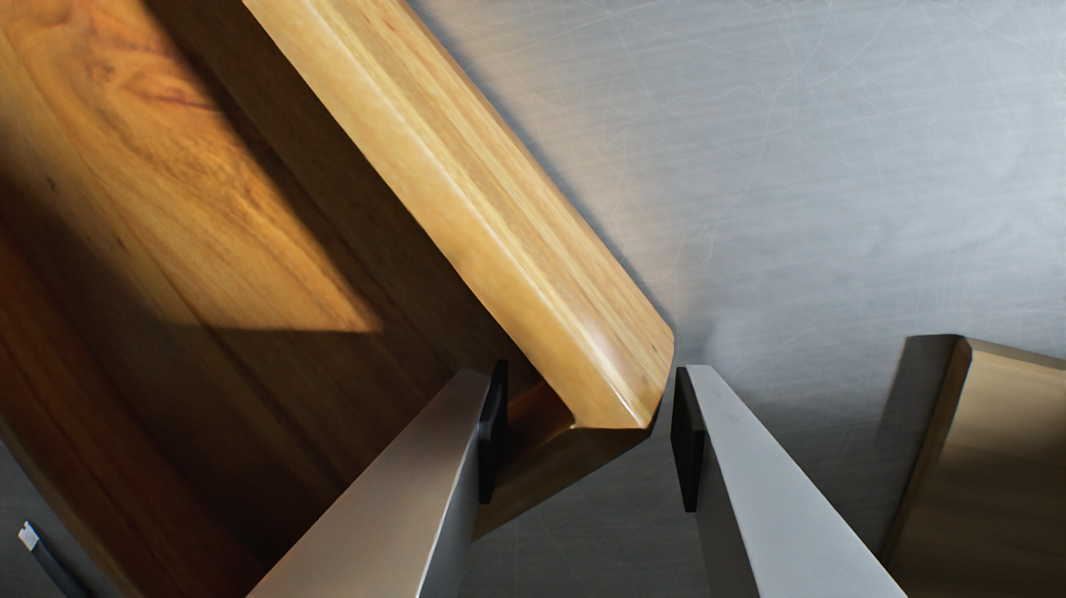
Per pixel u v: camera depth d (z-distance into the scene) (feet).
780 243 0.564
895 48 0.498
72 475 0.628
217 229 0.636
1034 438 0.517
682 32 0.534
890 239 0.541
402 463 0.390
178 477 0.727
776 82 0.528
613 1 0.538
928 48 0.492
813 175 0.542
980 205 0.515
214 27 0.580
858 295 0.560
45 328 0.684
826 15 0.504
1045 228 0.506
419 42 0.526
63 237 0.686
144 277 0.673
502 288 0.443
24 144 0.667
